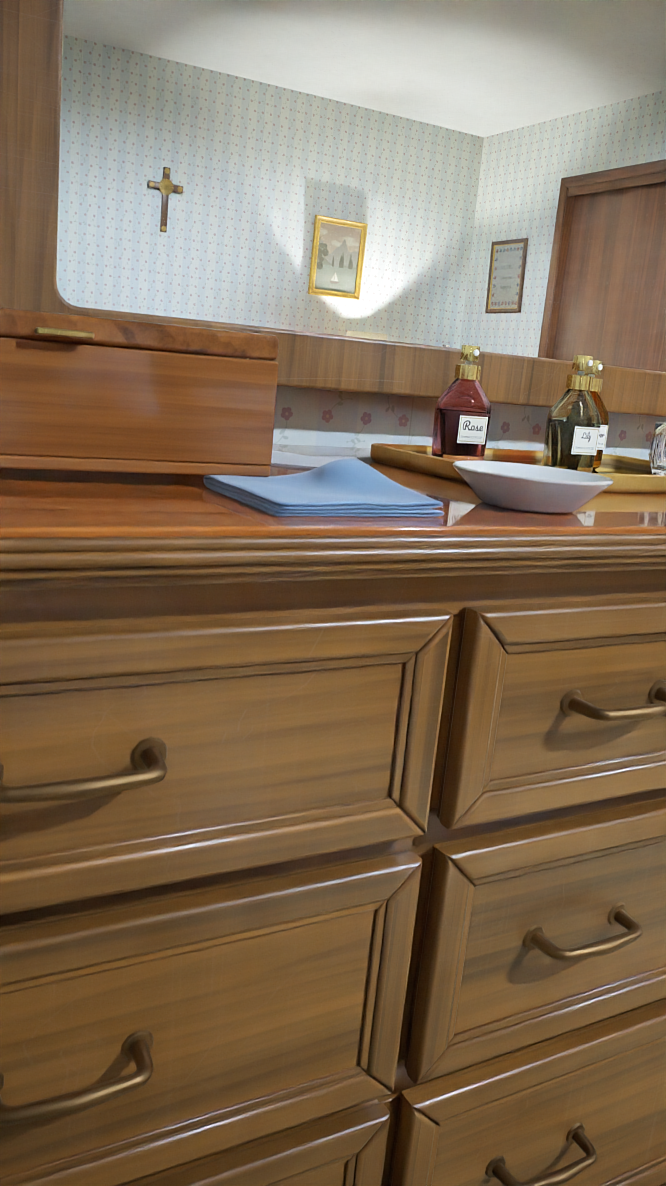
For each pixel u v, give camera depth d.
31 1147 0.521
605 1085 0.773
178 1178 0.583
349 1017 0.613
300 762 0.542
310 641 0.517
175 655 0.481
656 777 0.691
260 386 0.596
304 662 0.523
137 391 0.565
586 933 0.709
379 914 0.598
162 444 0.579
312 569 0.492
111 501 0.512
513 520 0.578
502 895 0.653
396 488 0.595
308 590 0.532
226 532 0.465
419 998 0.646
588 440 0.836
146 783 0.464
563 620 0.605
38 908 0.502
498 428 1.148
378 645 0.540
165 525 0.455
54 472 0.608
